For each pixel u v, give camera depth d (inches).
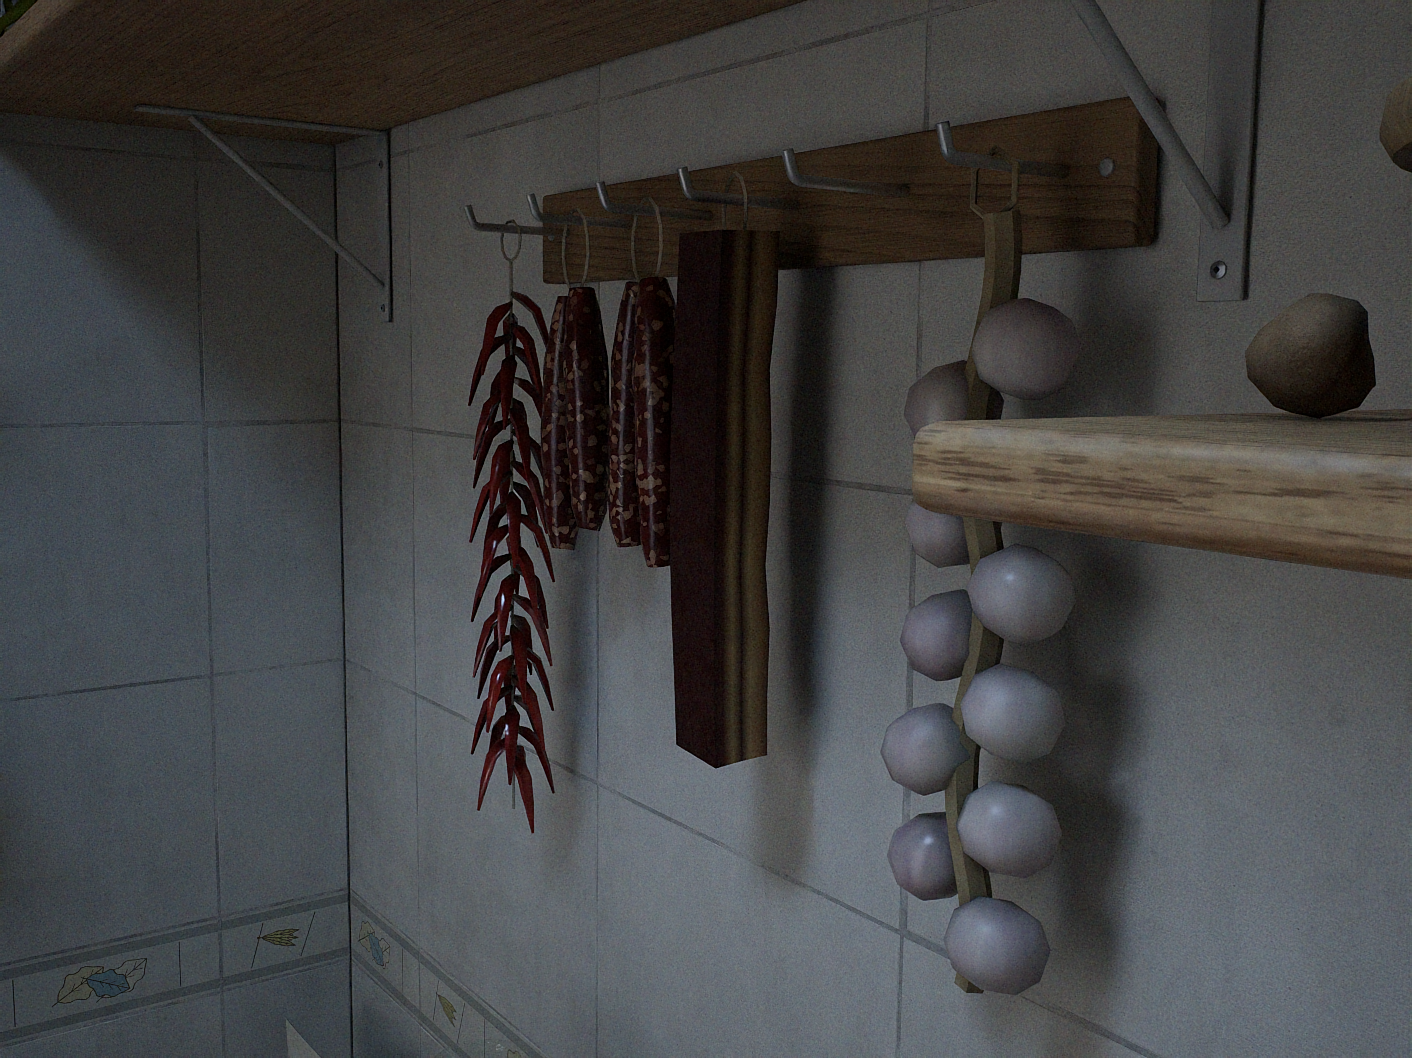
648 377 32.50
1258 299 23.09
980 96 27.74
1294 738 23.04
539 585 40.22
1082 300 26.02
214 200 52.91
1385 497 9.36
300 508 56.14
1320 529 9.75
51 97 44.91
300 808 57.50
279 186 54.29
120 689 52.81
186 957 55.39
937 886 25.76
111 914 53.51
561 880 43.85
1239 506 10.26
